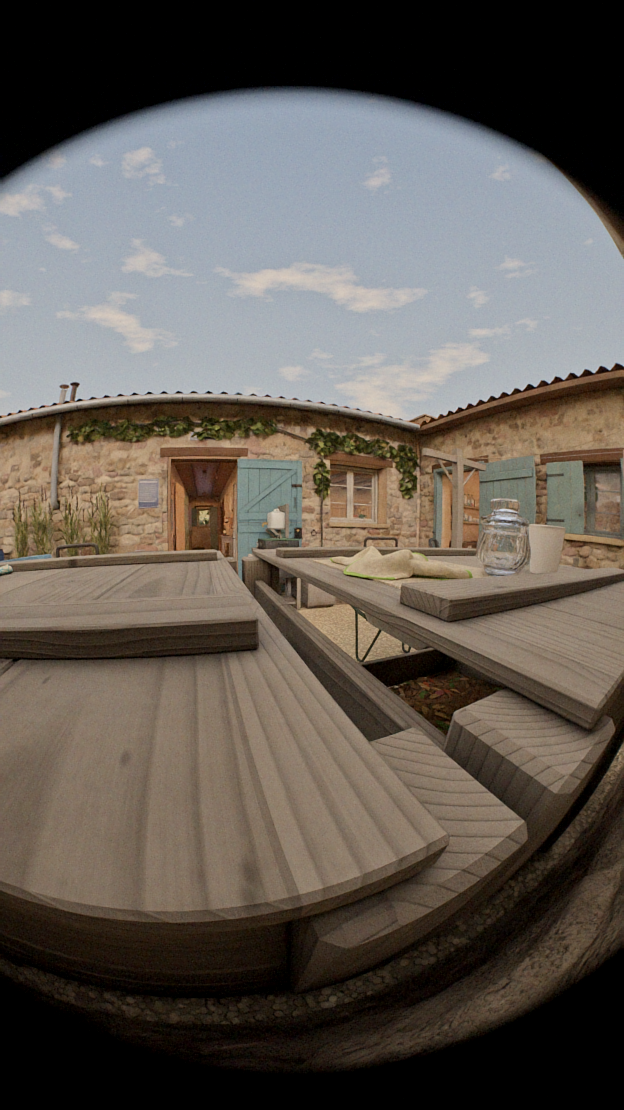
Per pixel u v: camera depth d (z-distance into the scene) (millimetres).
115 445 3489
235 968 75
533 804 64
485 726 99
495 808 58
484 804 61
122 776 59
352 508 5101
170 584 322
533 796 65
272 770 68
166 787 59
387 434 4676
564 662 110
